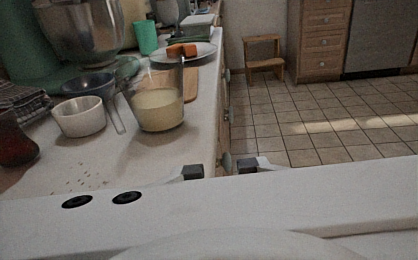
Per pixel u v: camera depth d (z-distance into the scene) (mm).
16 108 555
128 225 65
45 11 626
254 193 74
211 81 690
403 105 2381
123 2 946
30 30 709
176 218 66
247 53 3052
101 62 742
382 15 2519
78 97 557
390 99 2495
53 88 691
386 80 2843
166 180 117
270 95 2831
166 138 482
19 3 684
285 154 1977
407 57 2719
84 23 642
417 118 2188
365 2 2411
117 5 696
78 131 507
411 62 2753
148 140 483
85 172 423
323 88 2841
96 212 74
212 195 76
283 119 2396
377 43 2651
